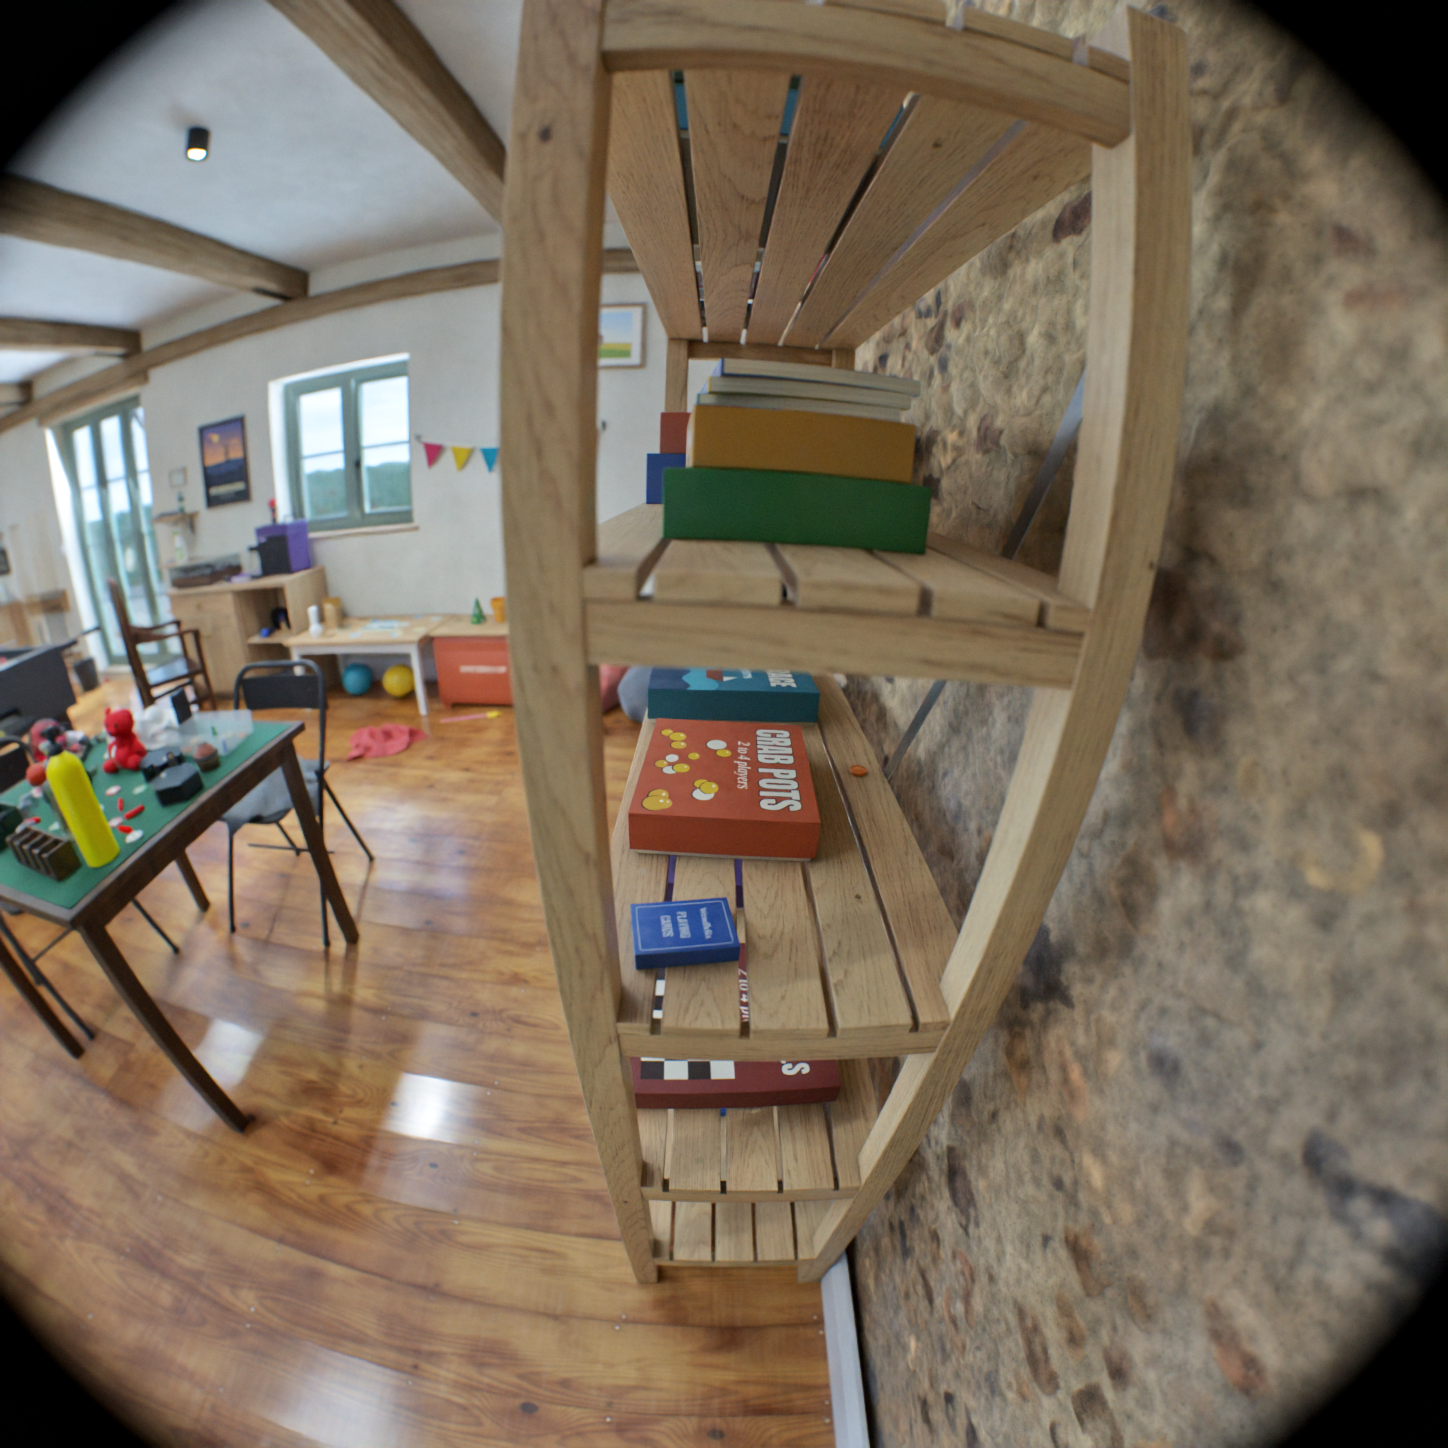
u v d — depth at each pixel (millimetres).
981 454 566
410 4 731
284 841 1967
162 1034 766
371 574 3312
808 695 913
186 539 3122
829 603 282
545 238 203
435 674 3595
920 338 721
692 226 464
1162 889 300
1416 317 103
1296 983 184
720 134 274
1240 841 239
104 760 1033
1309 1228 133
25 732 1316
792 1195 591
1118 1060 307
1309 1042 169
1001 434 517
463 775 2538
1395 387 125
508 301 216
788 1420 581
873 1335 611
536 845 345
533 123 175
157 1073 982
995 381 506
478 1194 946
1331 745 182
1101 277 221
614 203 382
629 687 2996
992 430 529
